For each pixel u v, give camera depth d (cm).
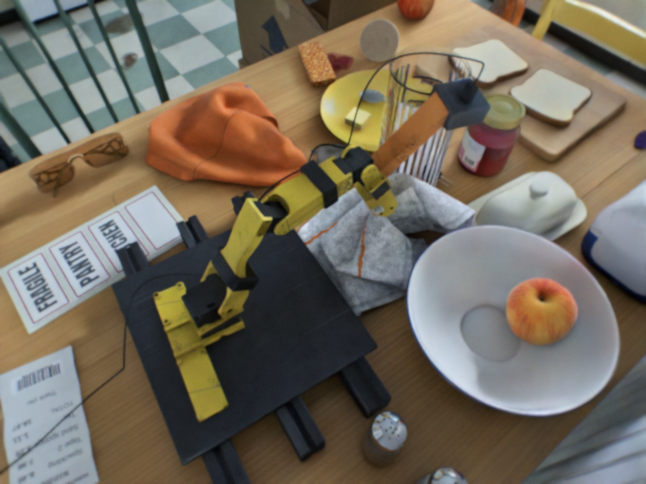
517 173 69.8
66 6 227.8
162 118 75.8
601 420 57.0
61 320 56.6
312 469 46.9
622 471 36.0
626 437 42.8
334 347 50.3
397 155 46.5
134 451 48.0
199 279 55.4
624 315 56.3
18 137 101.4
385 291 57.5
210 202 67.1
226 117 70.8
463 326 54.8
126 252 58.6
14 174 70.6
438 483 38.5
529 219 58.7
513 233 54.8
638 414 48.5
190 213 66.0
